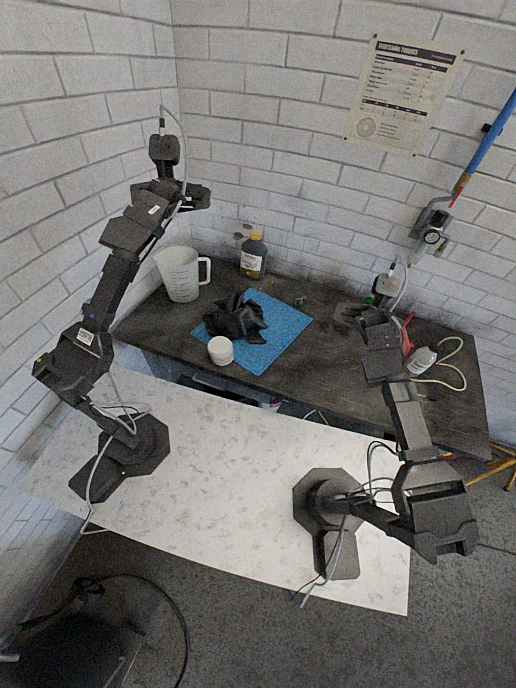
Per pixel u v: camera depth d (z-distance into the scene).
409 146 0.643
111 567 1.094
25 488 0.614
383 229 0.865
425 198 0.736
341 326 1.010
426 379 0.889
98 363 0.389
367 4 0.450
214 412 0.815
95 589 0.971
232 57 0.601
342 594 0.540
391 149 0.665
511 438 1.569
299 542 0.608
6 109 0.376
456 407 0.826
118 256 0.379
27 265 0.540
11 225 0.473
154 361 1.073
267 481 0.700
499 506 1.397
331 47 0.529
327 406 0.795
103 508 0.612
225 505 0.651
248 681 0.878
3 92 0.361
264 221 1.000
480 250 0.792
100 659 0.700
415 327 1.050
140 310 0.972
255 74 0.620
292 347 0.925
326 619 1.037
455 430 0.772
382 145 0.665
